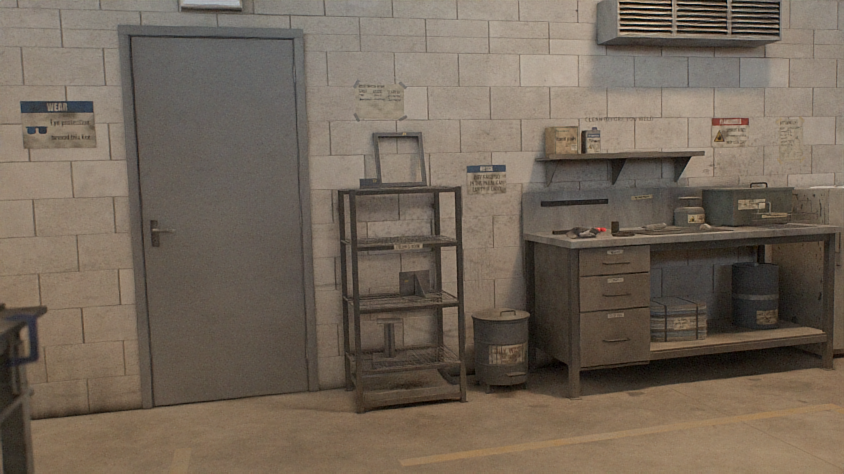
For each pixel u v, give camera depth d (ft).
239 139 13.156
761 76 15.863
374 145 13.657
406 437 11.208
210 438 11.434
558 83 14.656
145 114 12.718
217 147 13.069
